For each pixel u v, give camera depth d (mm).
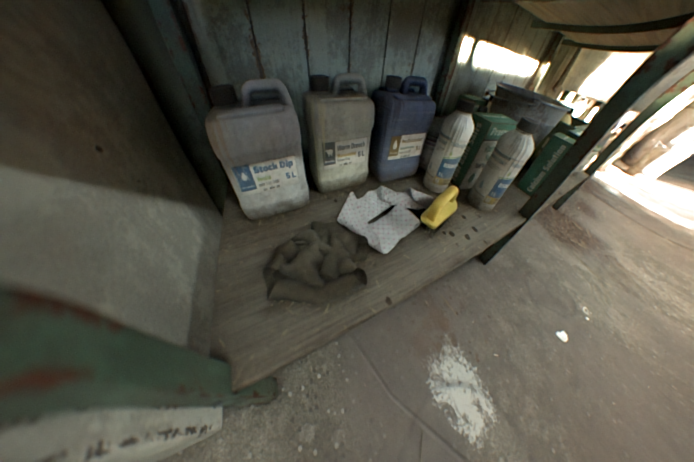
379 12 459
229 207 453
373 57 532
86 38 203
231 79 413
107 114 220
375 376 442
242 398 259
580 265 711
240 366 244
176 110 395
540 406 401
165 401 142
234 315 288
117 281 197
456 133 423
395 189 546
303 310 303
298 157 373
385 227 428
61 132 161
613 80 695
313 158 449
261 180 363
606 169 1589
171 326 274
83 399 87
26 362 64
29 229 128
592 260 735
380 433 373
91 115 195
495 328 529
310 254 338
